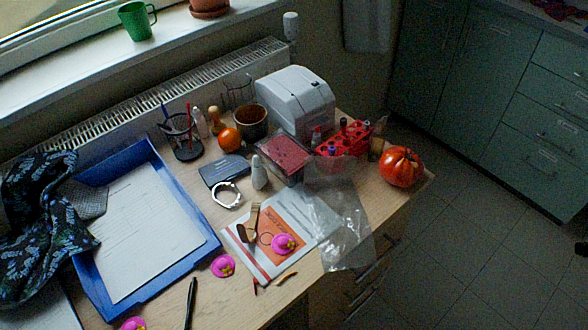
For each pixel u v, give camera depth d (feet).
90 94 2.673
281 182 2.559
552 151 4.223
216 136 2.926
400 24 5.207
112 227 2.278
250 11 3.166
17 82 2.509
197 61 3.210
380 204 2.396
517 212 5.101
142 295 1.959
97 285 2.000
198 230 2.253
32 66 2.672
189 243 2.187
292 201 2.436
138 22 2.688
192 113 3.009
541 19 3.417
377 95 6.038
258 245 2.204
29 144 2.527
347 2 3.973
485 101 4.684
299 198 2.452
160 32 2.920
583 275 4.306
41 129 2.535
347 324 4.100
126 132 2.644
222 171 2.574
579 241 4.677
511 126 4.541
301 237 2.236
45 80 2.491
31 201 2.329
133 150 2.607
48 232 2.144
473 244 4.769
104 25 2.934
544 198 4.643
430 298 4.271
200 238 2.211
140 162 2.713
